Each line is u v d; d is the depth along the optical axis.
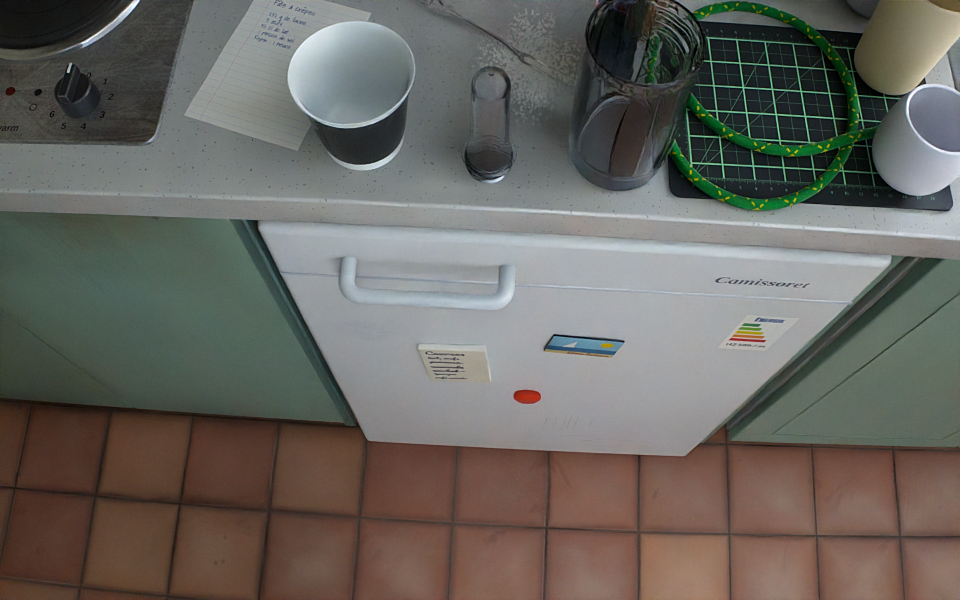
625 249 0.710
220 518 1.441
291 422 1.505
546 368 1.016
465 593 1.404
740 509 1.460
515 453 1.492
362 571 1.414
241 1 0.723
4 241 0.792
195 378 1.205
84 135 0.667
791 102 0.690
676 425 1.241
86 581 1.394
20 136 0.666
